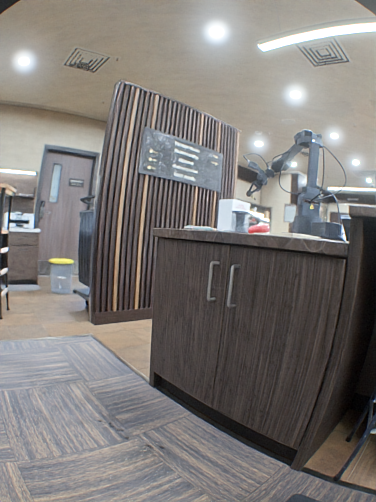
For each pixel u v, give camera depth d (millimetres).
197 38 2063
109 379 1366
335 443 834
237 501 590
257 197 7468
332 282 688
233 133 3082
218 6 1523
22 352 1448
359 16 1114
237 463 791
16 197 3555
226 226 2937
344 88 2405
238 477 712
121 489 614
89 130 4196
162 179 2489
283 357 793
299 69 2316
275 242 820
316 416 700
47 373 1284
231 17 1661
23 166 3557
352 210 634
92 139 4266
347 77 2153
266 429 811
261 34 1848
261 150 5517
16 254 3132
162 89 3270
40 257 4030
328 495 540
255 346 874
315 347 715
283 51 2054
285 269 803
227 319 967
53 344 1678
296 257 776
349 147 4217
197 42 2136
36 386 1127
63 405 1034
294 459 727
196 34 1994
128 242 2340
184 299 1135
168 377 1211
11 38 1603
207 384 1029
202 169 2774
